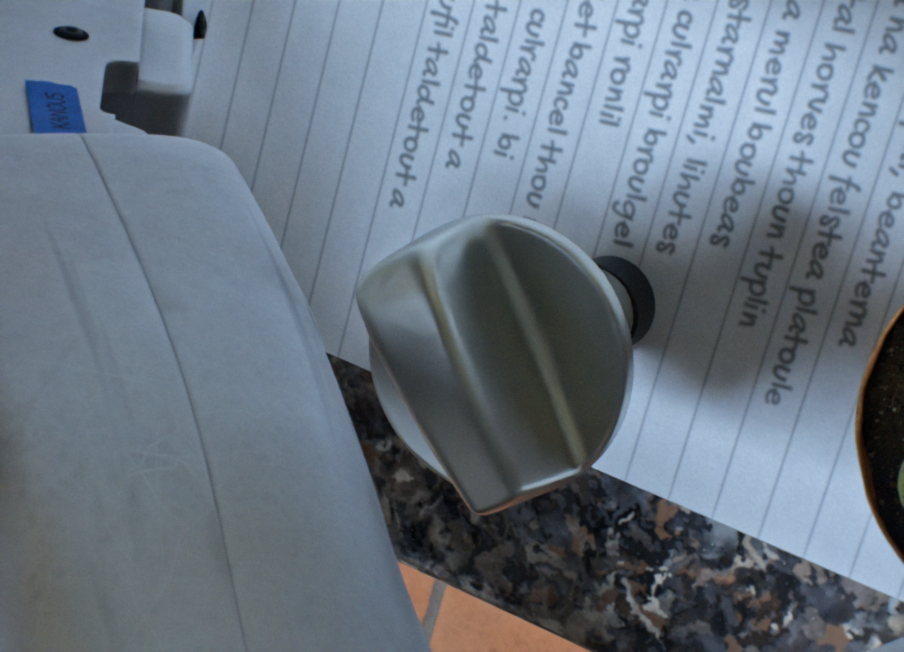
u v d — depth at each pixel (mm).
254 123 376
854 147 329
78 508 149
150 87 213
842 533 342
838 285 334
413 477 376
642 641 362
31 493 149
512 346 303
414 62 360
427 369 293
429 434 295
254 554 152
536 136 352
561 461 304
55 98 196
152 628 146
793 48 330
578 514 363
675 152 342
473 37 354
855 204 330
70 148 182
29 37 210
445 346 291
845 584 344
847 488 340
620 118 345
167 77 216
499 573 372
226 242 176
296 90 371
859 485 339
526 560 369
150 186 180
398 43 360
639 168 345
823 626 347
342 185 370
